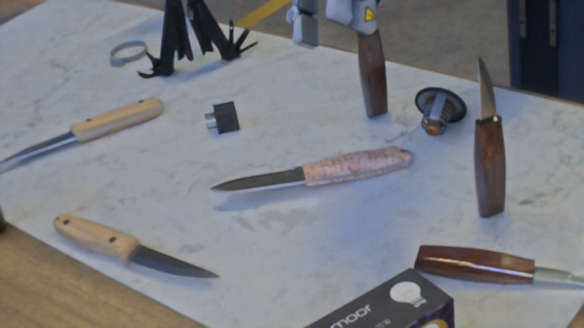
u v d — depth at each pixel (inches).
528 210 33.23
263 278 32.19
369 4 28.65
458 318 29.13
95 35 52.17
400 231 33.31
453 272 30.17
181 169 38.86
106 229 34.51
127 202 37.34
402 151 36.53
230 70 45.89
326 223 34.34
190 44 45.64
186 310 31.30
